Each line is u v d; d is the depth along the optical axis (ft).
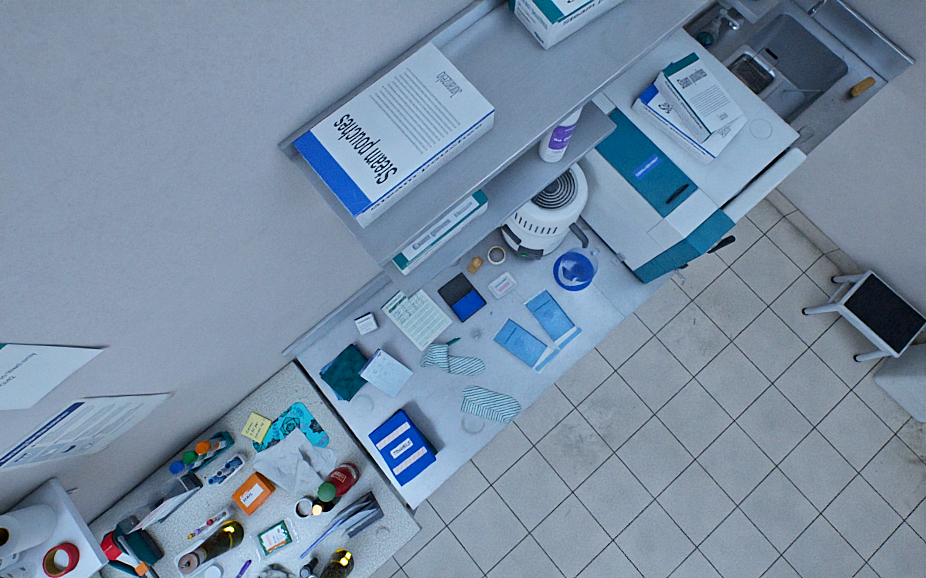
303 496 4.641
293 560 4.521
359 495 4.642
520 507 7.232
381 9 1.896
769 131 3.911
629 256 4.754
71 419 2.770
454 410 4.683
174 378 3.311
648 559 7.078
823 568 7.049
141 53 1.382
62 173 1.510
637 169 3.829
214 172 1.976
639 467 7.351
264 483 4.565
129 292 2.217
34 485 3.130
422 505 7.241
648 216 3.939
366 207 1.974
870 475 7.321
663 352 7.722
